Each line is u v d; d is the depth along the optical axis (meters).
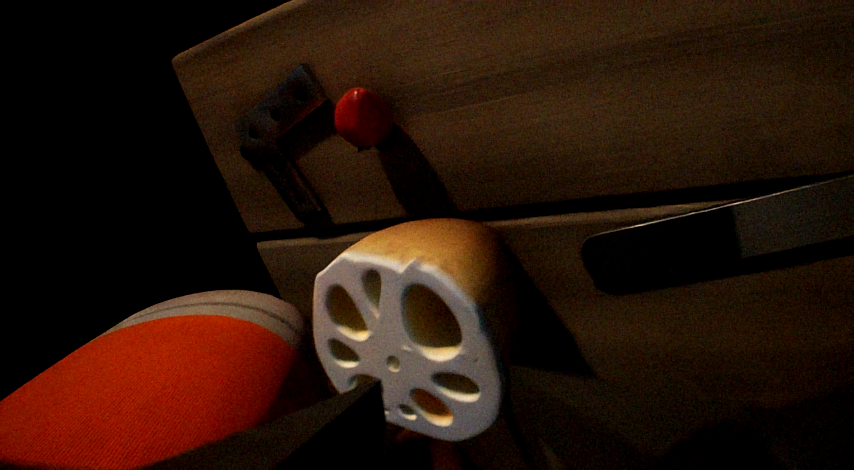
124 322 0.199
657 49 0.147
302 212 0.239
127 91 0.248
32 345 0.196
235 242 0.312
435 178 0.203
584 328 0.212
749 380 0.192
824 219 0.148
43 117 0.207
